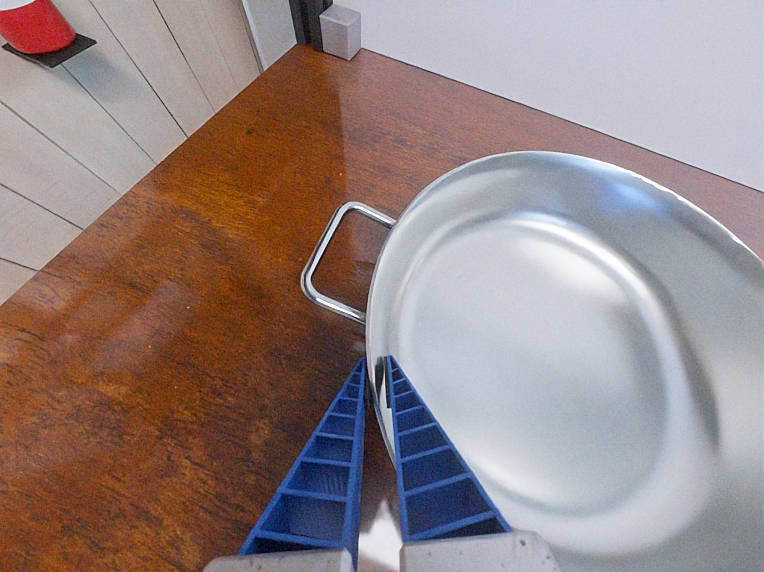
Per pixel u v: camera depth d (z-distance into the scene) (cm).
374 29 30.7
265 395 16.6
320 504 6.4
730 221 26.2
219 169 23.4
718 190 28.0
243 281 19.4
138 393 16.0
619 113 28.0
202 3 54.4
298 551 5.1
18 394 15.5
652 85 25.1
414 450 8.4
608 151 28.9
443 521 6.7
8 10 29.9
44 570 12.6
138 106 51.8
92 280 18.5
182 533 13.6
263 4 54.8
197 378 16.6
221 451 15.2
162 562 13.1
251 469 15.0
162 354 17.0
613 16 22.4
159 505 14.0
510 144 28.0
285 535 5.6
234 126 25.7
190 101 60.6
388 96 29.5
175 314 18.1
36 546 13.0
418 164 25.7
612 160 28.4
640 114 27.3
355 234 21.9
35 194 43.6
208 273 19.5
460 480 6.5
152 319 17.8
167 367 16.7
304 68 30.3
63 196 47.0
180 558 13.3
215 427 15.7
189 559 13.3
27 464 14.2
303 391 16.8
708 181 28.4
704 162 28.4
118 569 12.9
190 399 16.1
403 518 5.7
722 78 22.8
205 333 17.8
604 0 21.9
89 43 36.2
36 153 41.8
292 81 29.2
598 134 30.0
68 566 12.8
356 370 12.5
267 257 20.4
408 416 9.2
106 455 14.7
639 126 28.2
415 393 10.2
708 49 21.7
